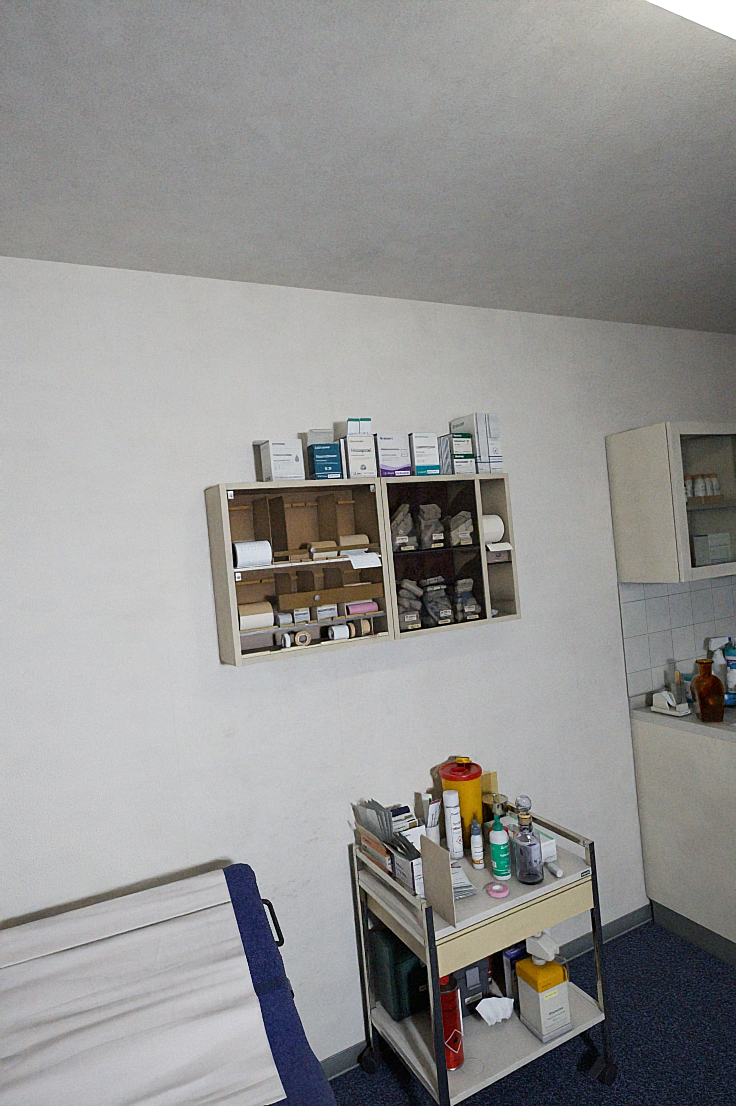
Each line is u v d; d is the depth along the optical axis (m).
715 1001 2.265
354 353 2.235
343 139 1.392
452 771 2.212
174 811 1.907
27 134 1.286
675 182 1.696
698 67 1.270
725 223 1.962
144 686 1.882
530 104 1.334
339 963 2.123
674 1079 1.965
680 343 3.008
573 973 2.473
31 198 1.504
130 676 1.866
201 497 1.978
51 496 1.791
